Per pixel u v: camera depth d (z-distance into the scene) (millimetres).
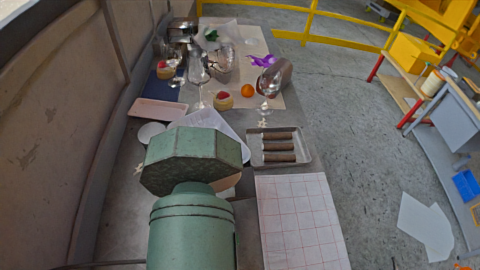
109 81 622
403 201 1597
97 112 559
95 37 502
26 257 247
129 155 599
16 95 251
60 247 355
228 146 372
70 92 422
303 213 555
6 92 206
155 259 263
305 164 639
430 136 1927
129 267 418
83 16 386
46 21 283
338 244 509
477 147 1498
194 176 373
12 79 215
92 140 535
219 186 462
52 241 333
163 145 337
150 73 846
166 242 271
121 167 571
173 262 253
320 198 588
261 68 952
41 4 254
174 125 659
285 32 2844
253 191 475
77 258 352
